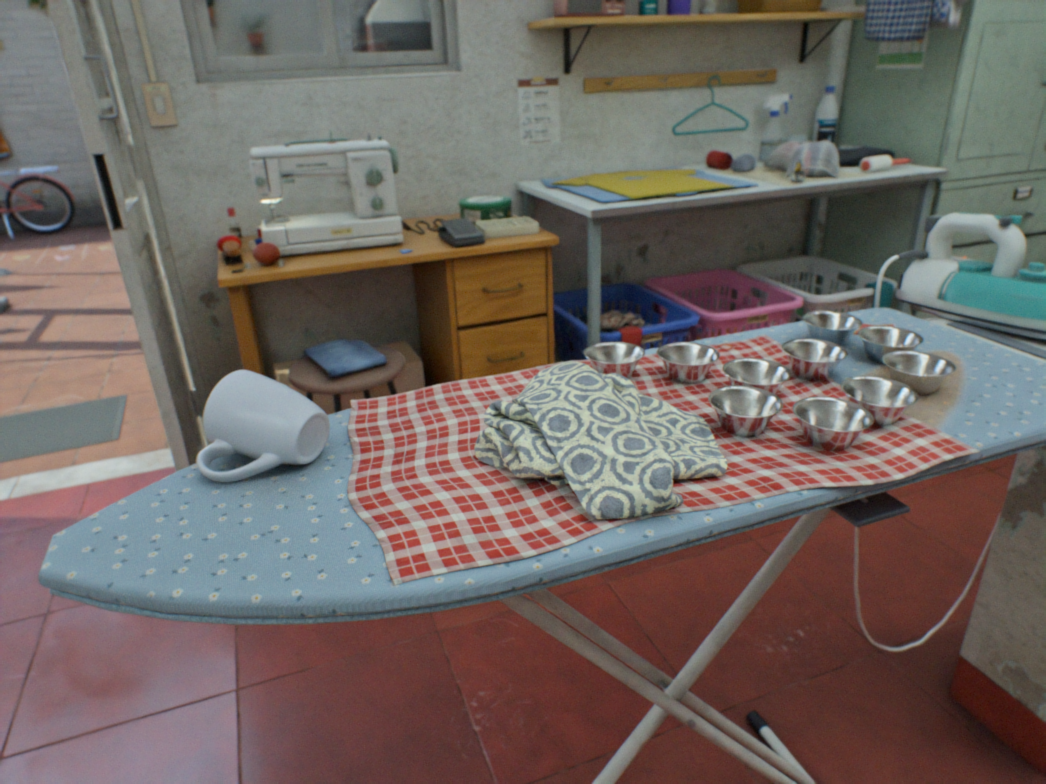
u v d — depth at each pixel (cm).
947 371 82.4
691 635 166.4
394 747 141.9
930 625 166.5
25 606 184.0
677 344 91.3
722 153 257.9
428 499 66.2
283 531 62.8
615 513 61.6
